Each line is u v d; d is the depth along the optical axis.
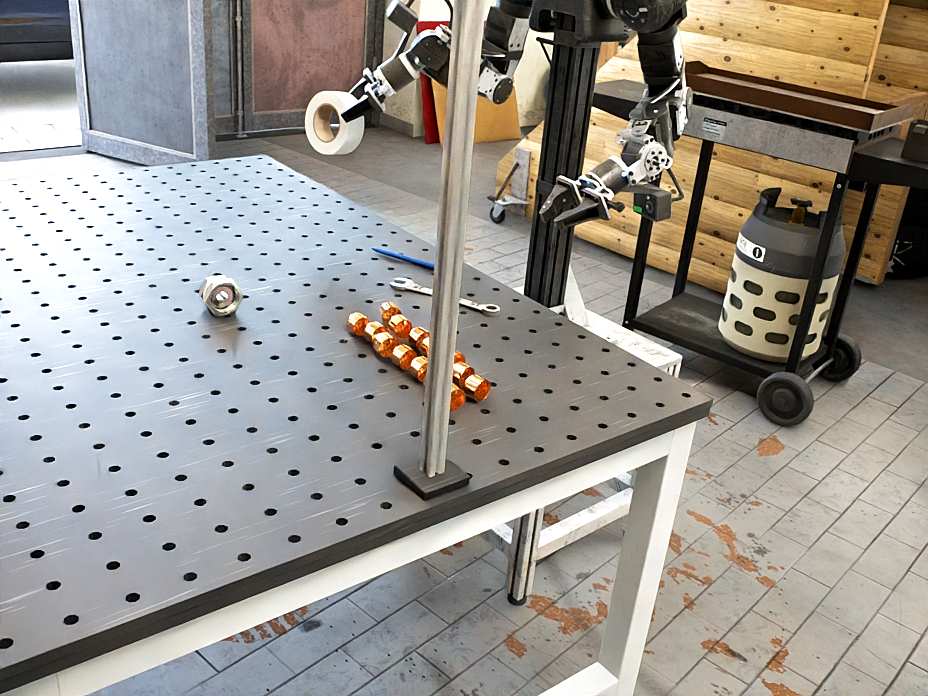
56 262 1.443
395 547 0.955
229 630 0.857
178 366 1.171
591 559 2.018
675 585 1.962
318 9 5.091
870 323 3.388
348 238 1.651
